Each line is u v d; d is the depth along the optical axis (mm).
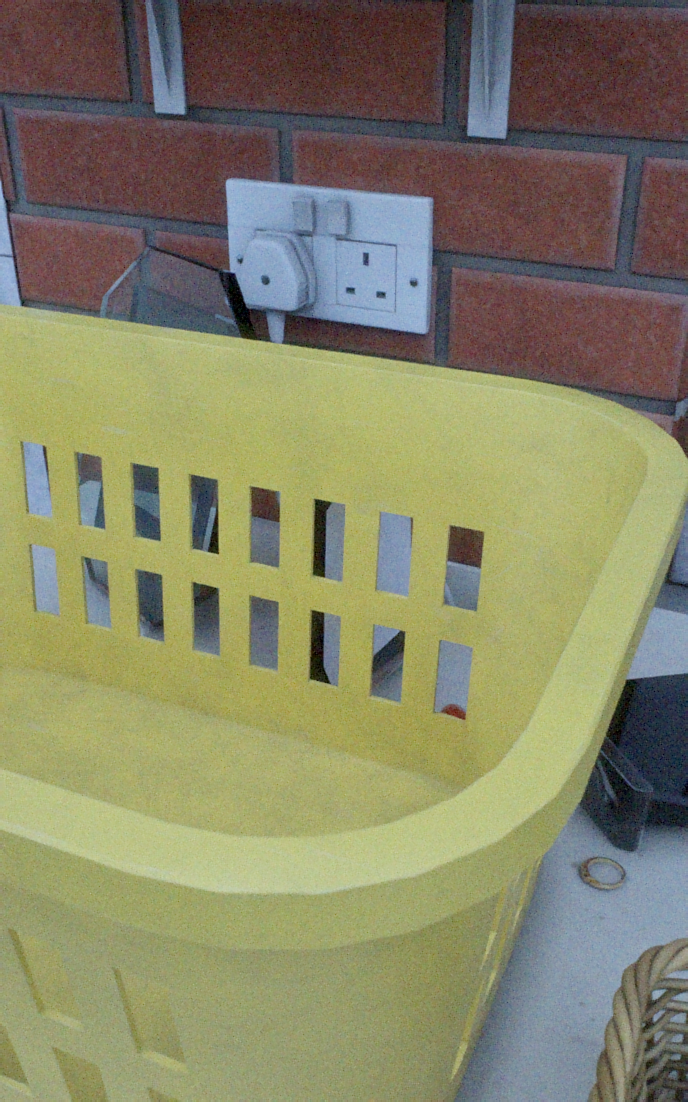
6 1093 399
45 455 944
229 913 246
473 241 689
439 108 662
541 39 619
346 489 548
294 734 620
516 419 500
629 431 456
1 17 759
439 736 581
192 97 726
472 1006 398
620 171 634
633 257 653
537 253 676
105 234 806
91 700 656
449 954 316
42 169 804
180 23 704
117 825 259
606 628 330
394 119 677
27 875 264
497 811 262
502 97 638
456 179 676
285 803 580
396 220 695
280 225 732
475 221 683
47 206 822
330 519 585
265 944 251
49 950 497
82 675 668
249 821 568
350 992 298
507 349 713
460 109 656
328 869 247
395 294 720
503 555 526
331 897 244
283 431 550
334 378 528
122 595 632
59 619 658
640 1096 401
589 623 332
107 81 747
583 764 286
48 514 870
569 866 546
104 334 571
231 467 570
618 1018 378
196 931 251
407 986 309
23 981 338
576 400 485
